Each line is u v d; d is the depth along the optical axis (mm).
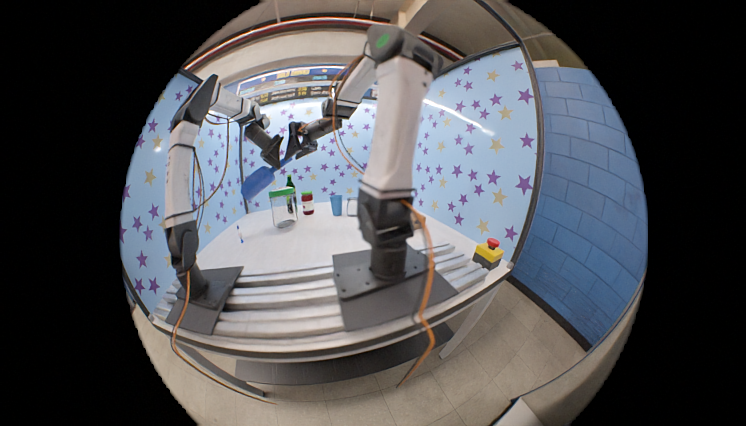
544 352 433
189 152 76
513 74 149
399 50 80
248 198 387
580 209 452
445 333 633
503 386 377
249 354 127
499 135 320
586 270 396
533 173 256
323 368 444
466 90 350
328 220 665
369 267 264
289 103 605
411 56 86
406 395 476
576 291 467
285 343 157
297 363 434
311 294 220
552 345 439
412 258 307
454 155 537
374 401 443
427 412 368
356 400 440
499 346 649
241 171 654
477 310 456
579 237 485
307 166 866
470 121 404
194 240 120
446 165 596
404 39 66
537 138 196
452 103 444
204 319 95
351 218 697
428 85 125
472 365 583
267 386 365
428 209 782
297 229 560
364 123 868
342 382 529
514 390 315
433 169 685
